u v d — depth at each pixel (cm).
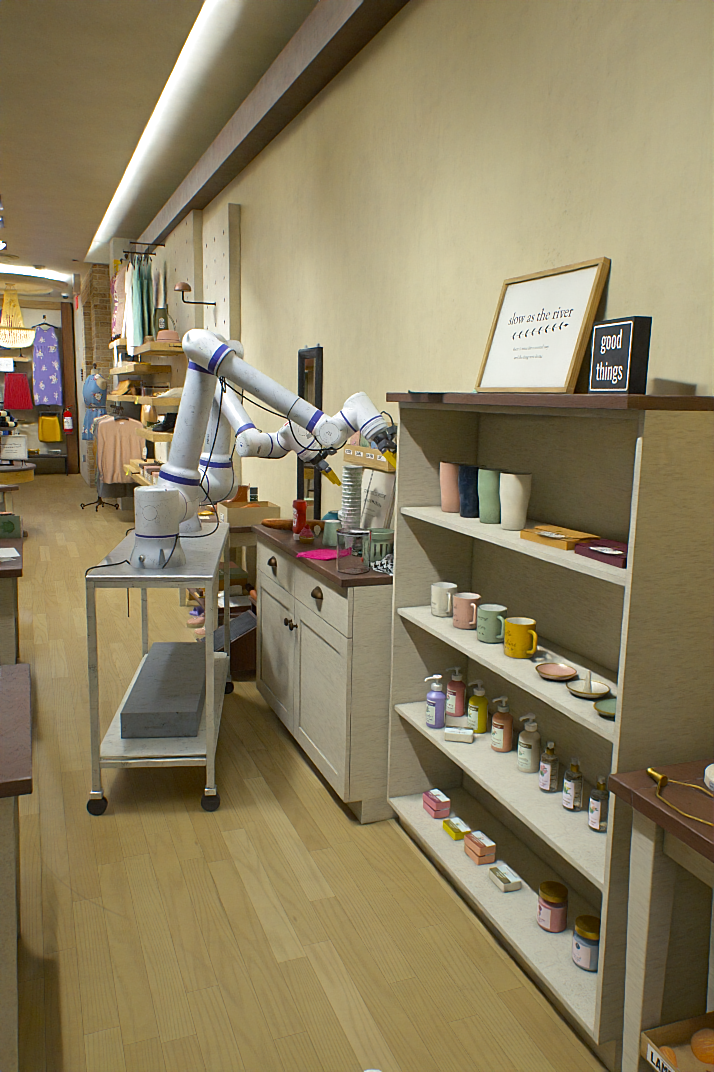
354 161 385.7
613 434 221.7
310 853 283.2
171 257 807.5
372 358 375.8
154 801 316.8
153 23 368.9
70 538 869.2
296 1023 207.8
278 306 509.3
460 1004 215.4
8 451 851.5
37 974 223.7
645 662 178.0
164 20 365.7
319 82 411.9
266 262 529.6
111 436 946.0
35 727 383.8
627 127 214.5
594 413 181.8
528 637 233.2
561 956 217.9
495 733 256.2
